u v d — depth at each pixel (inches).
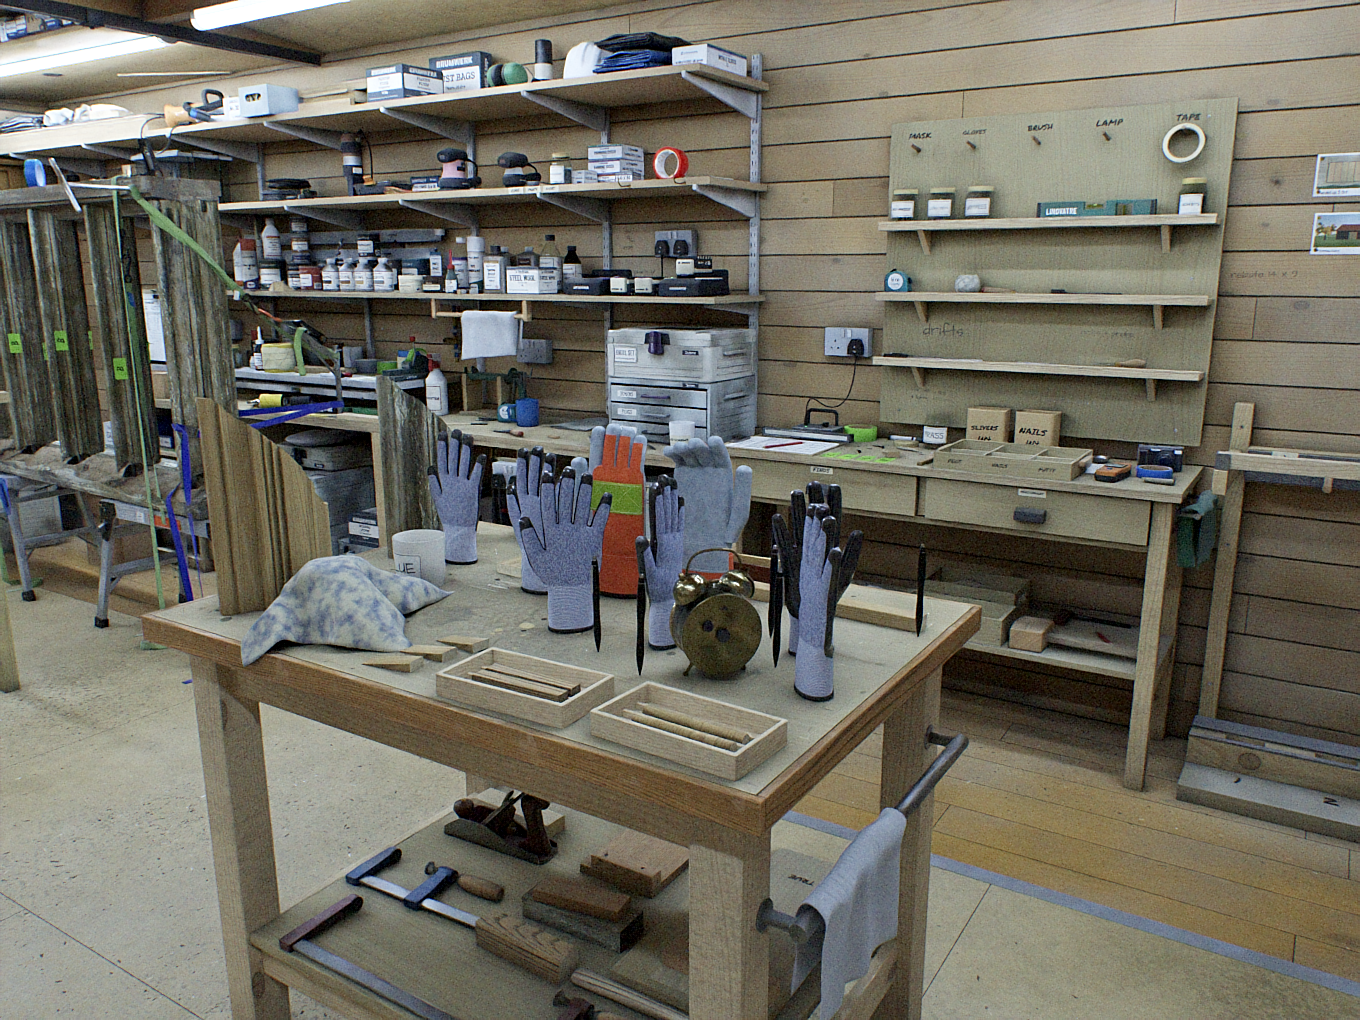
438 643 59.28
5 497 168.18
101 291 145.25
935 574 126.20
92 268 144.04
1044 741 118.03
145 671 139.07
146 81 190.78
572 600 60.48
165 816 102.15
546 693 49.98
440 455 74.29
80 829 99.77
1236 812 102.09
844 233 128.66
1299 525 108.23
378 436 152.13
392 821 101.20
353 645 57.80
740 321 138.80
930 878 91.57
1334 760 104.11
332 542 167.16
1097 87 110.44
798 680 51.94
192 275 134.79
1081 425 115.62
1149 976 78.77
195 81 189.24
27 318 165.66
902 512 114.08
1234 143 104.77
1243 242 106.02
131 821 101.22
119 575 155.13
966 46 116.73
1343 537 106.31
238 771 66.26
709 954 46.89
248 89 154.64
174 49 160.59
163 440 187.94
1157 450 108.72
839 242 129.23
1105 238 110.61
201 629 61.64
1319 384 104.86
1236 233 106.19
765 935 47.89
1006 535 125.08
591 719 47.45
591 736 47.46
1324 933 83.78
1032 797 105.54
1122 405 112.92
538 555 60.13
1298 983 77.92
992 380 119.93
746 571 54.15
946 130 117.27
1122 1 107.64
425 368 162.89
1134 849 96.03
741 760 43.39
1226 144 103.03
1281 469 94.61
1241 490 108.75
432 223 164.91
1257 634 112.38
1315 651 109.69
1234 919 85.64
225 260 194.72
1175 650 117.23
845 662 56.31
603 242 147.18
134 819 101.59
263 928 68.92
